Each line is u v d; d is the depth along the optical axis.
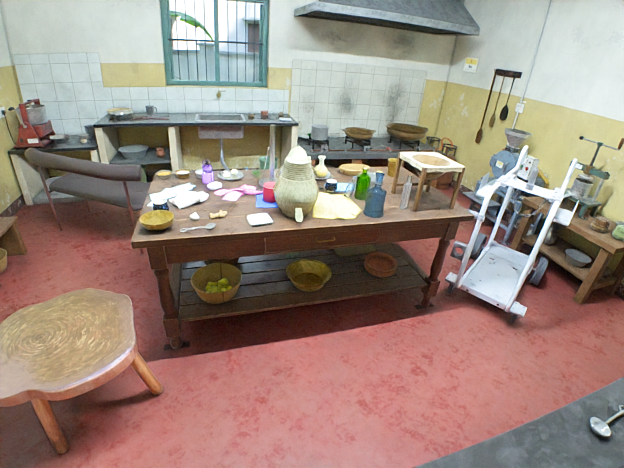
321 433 1.524
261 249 1.716
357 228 1.757
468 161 4.364
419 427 1.579
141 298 2.228
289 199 1.653
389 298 2.456
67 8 2.975
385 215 1.865
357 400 1.696
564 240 3.092
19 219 2.992
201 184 2.053
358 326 2.179
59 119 3.430
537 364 1.967
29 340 1.291
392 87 4.412
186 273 2.174
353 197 2.056
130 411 1.517
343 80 4.178
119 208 3.364
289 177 1.641
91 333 1.373
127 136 3.756
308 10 3.128
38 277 2.293
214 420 1.532
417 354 2.000
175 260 1.600
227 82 3.898
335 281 2.235
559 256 2.804
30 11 2.876
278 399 1.667
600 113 2.689
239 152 4.257
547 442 0.712
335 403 1.672
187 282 2.094
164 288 1.656
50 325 1.380
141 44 3.350
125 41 3.289
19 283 2.210
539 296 2.595
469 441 1.520
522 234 3.056
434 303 2.440
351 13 3.044
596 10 2.578
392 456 1.445
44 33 3.010
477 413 1.658
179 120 3.420
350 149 4.007
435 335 2.151
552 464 0.665
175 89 3.665
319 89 4.148
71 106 3.410
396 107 4.572
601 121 2.689
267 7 3.623
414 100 4.598
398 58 4.249
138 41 3.328
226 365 1.823
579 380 1.860
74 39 3.127
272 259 2.404
